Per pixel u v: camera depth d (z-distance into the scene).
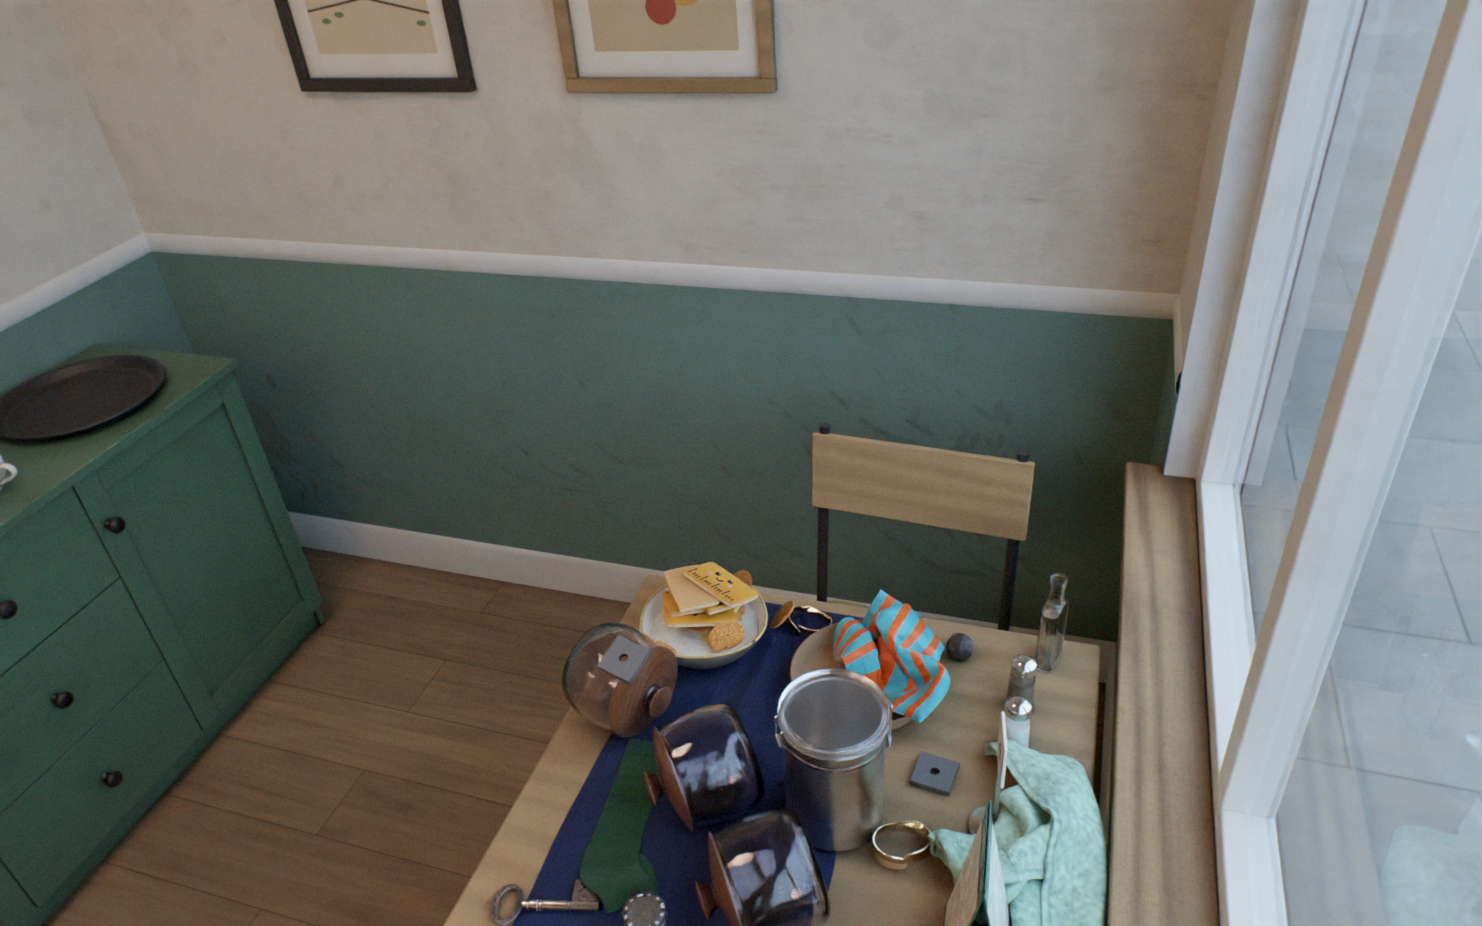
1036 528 2.230
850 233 1.988
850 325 2.099
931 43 1.749
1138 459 2.061
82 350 2.463
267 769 2.394
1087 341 1.957
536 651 2.643
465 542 2.848
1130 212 1.800
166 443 2.213
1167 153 1.728
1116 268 1.862
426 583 2.904
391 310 2.467
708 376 2.281
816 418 2.252
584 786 1.357
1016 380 2.049
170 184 2.467
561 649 2.642
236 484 2.427
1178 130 1.703
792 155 1.937
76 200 2.403
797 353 2.176
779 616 1.566
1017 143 1.796
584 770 1.380
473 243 2.282
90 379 2.319
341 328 2.552
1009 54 1.720
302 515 3.016
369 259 2.394
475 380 2.507
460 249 2.302
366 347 2.561
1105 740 2.195
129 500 2.151
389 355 2.551
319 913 2.075
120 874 2.191
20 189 2.277
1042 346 1.992
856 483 1.874
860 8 1.754
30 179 2.295
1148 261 1.837
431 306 2.421
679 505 2.523
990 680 1.452
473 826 2.217
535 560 2.793
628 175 2.069
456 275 2.347
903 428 2.196
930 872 1.214
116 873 2.194
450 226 2.276
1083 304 1.913
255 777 2.377
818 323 2.120
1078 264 1.880
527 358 2.416
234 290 2.596
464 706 2.507
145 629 2.219
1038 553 2.264
